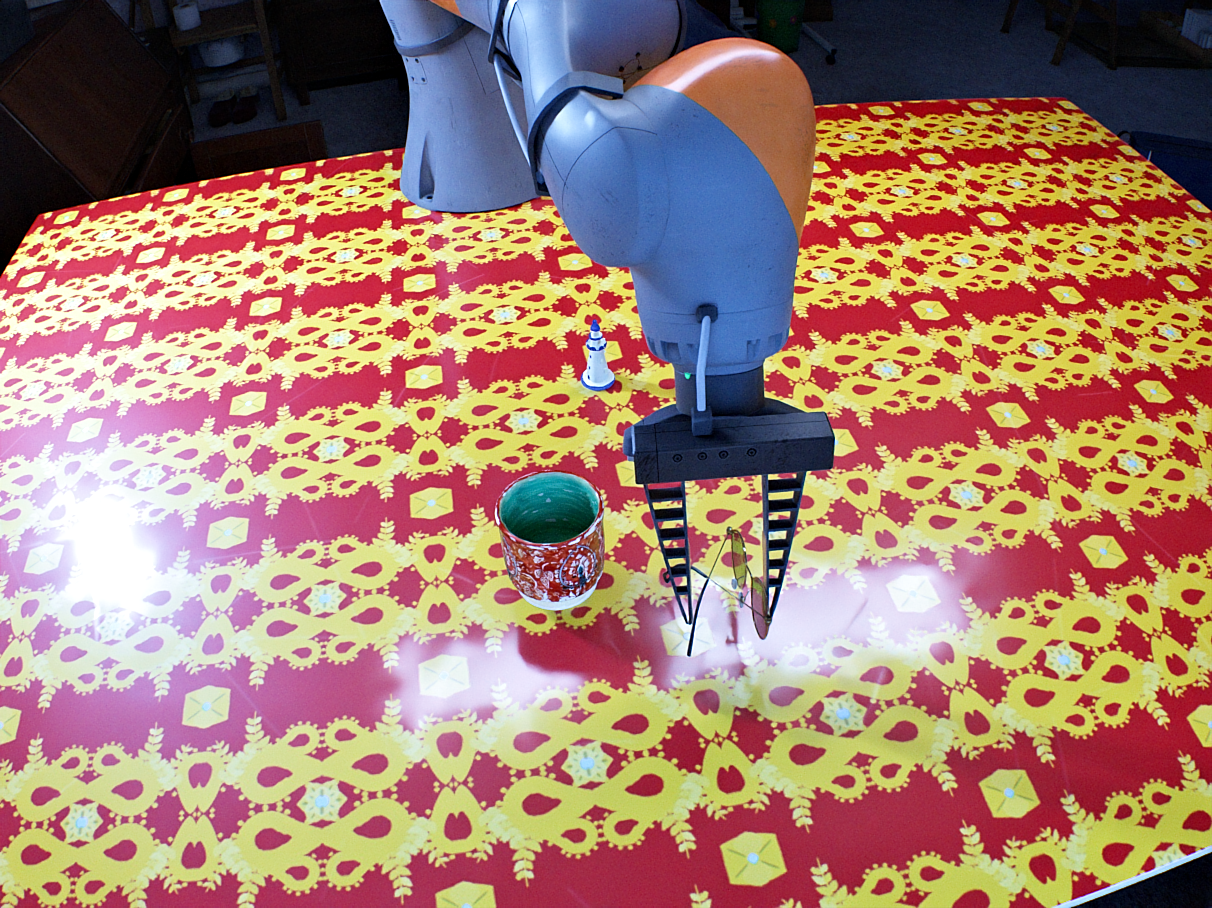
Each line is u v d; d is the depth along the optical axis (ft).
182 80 13.174
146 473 3.031
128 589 2.650
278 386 3.351
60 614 2.579
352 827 2.089
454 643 2.484
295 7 12.292
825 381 3.240
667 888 1.959
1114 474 2.836
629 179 1.724
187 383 3.395
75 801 2.119
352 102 13.243
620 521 2.791
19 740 2.248
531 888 1.971
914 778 2.120
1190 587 2.473
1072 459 2.897
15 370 3.538
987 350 3.343
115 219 4.489
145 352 3.566
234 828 2.082
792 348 3.387
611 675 2.391
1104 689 2.253
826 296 3.631
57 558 2.749
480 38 3.915
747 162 1.751
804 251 3.888
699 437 1.918
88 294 3.943
